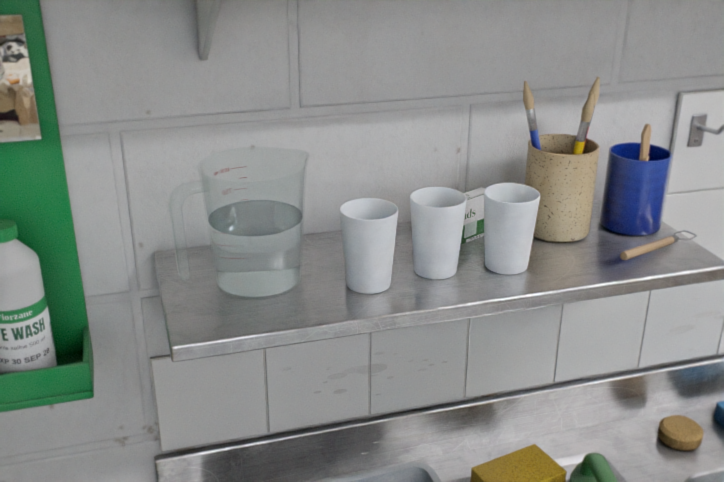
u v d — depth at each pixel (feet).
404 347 4.066
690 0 3.786
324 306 3.098
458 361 4.193
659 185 3.573
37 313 3.234
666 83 3.934
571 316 4.283
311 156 3.567
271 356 3.873
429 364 4.150
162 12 3.165
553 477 4.026
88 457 3.845
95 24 3.115
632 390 4.573
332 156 3.594
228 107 3.380
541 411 4.445
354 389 4.081
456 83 3.621
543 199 3.544
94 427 3.797
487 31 3.566
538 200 3.235
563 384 4.453
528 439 4.490
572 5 3.629
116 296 3.581
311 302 3.125
